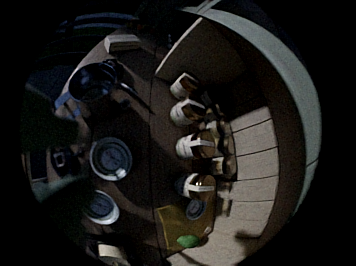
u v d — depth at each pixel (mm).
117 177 167
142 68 320
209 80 363
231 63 258
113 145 192
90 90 189
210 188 181
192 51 236
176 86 309
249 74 265
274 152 173
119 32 319
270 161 179
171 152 280
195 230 214
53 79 487
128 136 228
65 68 631
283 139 90
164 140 280
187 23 521
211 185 187
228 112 362
